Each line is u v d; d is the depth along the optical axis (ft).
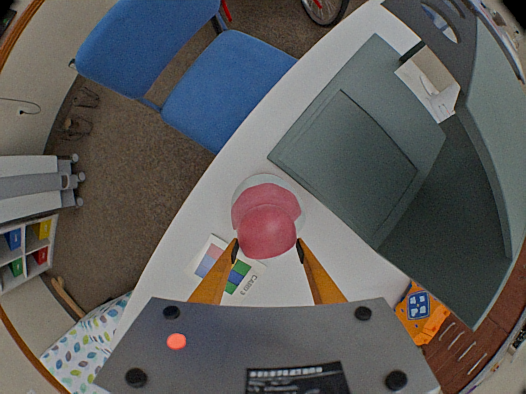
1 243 1.899
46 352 1.441
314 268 0.396
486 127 0.166
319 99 0.841
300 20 2.634
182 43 1.215
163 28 0.926
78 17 1.292
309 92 0.871
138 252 3.656
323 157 0.895
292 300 1.088
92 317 2.448
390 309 0.169
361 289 1.064
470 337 1.771
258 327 0.169
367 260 1.026
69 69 2.229
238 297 1.072
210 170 0.966
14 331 1.537
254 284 1.075
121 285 3.865
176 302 0.200
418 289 0.914
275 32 2.732
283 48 2.808
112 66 0.851
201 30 2.744
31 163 1.778
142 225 3.537
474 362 1.251
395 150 0.866
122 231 3.587
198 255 1.039
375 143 0.867
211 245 1.017
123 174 3.357
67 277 4.019
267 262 1.046
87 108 3.082
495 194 0.214
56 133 3.081
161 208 3.454
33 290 3.198
